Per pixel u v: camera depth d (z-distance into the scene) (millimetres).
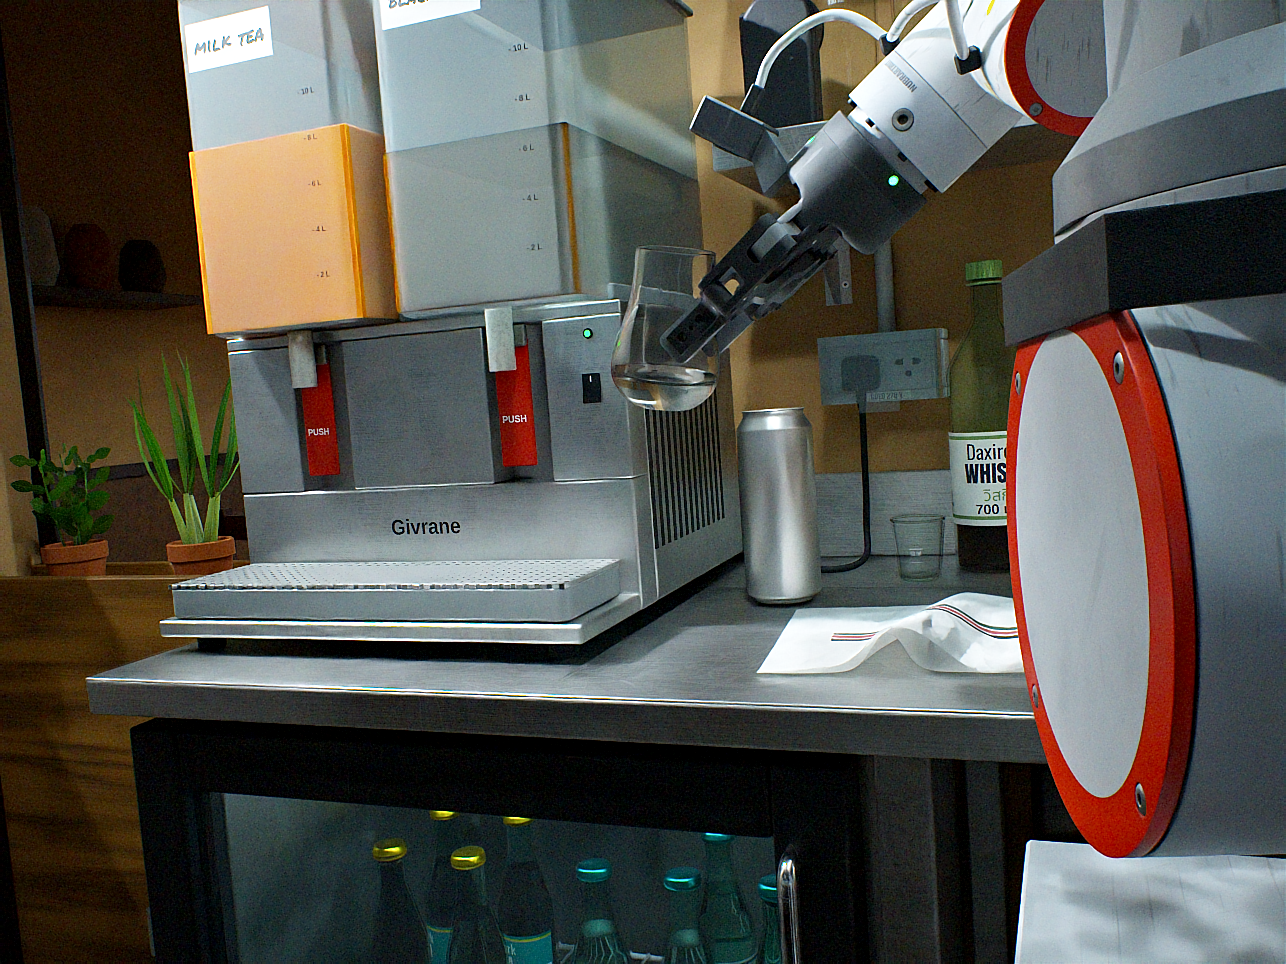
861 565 1156
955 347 1167
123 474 3674
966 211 1149
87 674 1671
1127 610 196
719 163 1035
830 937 714
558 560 939
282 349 1036
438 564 998
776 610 965
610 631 931
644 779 751
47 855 1742
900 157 629
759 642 853
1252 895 397
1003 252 1140
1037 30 497
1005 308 267
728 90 1227
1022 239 1133
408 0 900
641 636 903
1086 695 225
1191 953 362
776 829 720
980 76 576
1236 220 180
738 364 1255
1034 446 255
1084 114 510
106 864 1697
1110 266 190
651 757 750
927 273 1170
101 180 3686
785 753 736
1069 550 231
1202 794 185
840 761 713
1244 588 172
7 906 1773
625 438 919
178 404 3962
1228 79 189
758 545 975
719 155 1034
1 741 1754
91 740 1682
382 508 1014
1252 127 184
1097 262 195
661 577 973
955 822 1152
